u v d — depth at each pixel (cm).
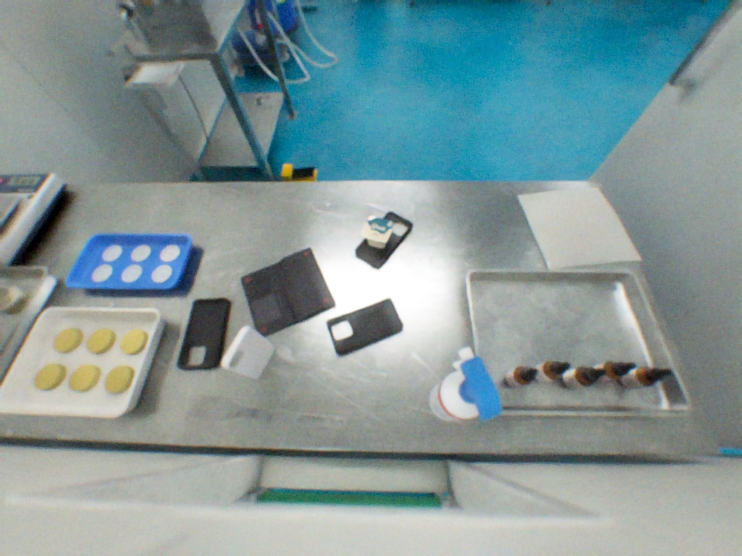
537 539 15.4
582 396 55.3
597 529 17.0
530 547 14.3
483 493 34.3
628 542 14.9
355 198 80.0
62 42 114.6
